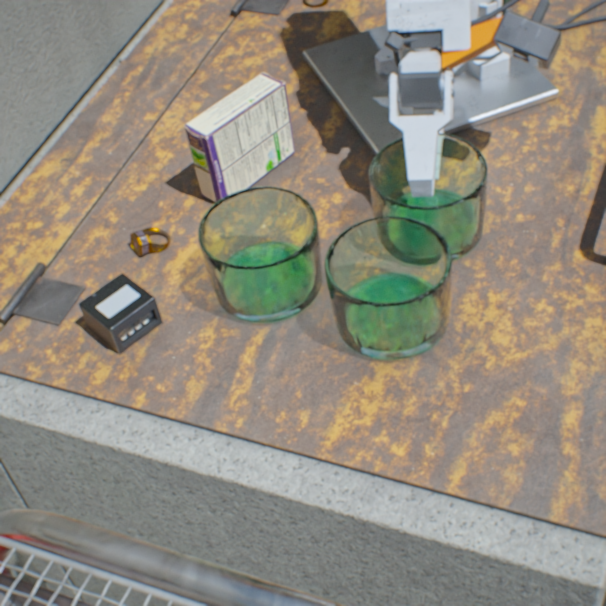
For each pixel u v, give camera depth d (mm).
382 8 1006
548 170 823
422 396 687
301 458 671
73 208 858
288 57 968
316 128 892
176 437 694
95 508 786
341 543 673
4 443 761
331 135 883
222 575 515
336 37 981
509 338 712
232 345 736
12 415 723
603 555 602
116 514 779
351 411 686
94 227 838
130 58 998
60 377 734
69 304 779
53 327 768
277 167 863
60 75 951
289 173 856
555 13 968
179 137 905
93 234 832
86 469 739
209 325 752
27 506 842
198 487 692
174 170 875
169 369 728
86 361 741
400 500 642
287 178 852
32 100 920
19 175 933
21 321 776
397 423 675
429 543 629
